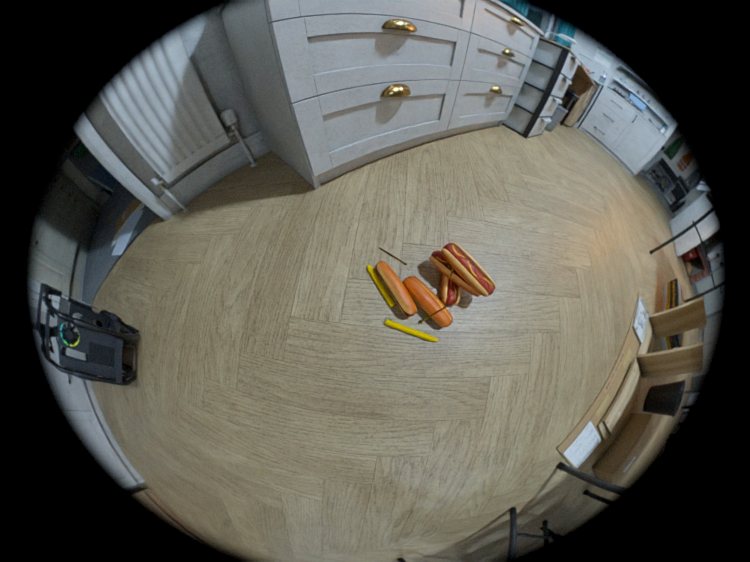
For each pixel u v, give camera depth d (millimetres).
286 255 517
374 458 339
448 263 444
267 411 376
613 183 763
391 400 396
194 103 273
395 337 447
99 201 721
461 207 574
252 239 537
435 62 311
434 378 412
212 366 408
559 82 355
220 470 278
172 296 473
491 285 401
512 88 506
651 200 846
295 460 327
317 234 538
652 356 267
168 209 559
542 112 590
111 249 560
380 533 204
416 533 198
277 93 283
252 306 469
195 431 325
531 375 401
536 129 750
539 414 356
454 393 398
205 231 555
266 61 190
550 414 351
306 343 440
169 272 503
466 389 400
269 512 222
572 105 765
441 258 448
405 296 432
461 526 197
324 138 425
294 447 343
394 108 445
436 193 592
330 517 239
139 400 323
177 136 329
